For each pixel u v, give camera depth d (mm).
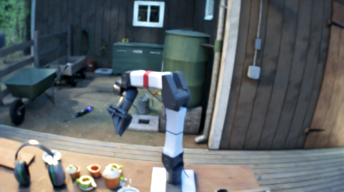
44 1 5036
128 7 5173
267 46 2233
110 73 5305
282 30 2165
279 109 2483
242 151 2648
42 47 5478
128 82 957
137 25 5332
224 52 2277
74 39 5428
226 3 2288
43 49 5498
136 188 917
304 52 2238
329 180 2003
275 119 2528
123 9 5189
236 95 2426
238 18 2125
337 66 2258
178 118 839
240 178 1015
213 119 2580
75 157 1064
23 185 794
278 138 2621
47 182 854
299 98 2433
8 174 828
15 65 3195
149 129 2954
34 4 5030
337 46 2168
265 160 2467
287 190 1940
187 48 2522
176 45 2548
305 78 2345
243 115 2508
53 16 5195
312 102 2451
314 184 1981
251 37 2205
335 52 2196
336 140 2640
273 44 2223
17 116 2624
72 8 5143
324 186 1919
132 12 5217
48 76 3074
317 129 2560
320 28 2127
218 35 2310
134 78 931
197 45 2527
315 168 2258
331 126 2554
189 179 982
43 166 949
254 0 2068
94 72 5295
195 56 2561
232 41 2208
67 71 4103
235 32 2176
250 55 2272
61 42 5446
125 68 5219
